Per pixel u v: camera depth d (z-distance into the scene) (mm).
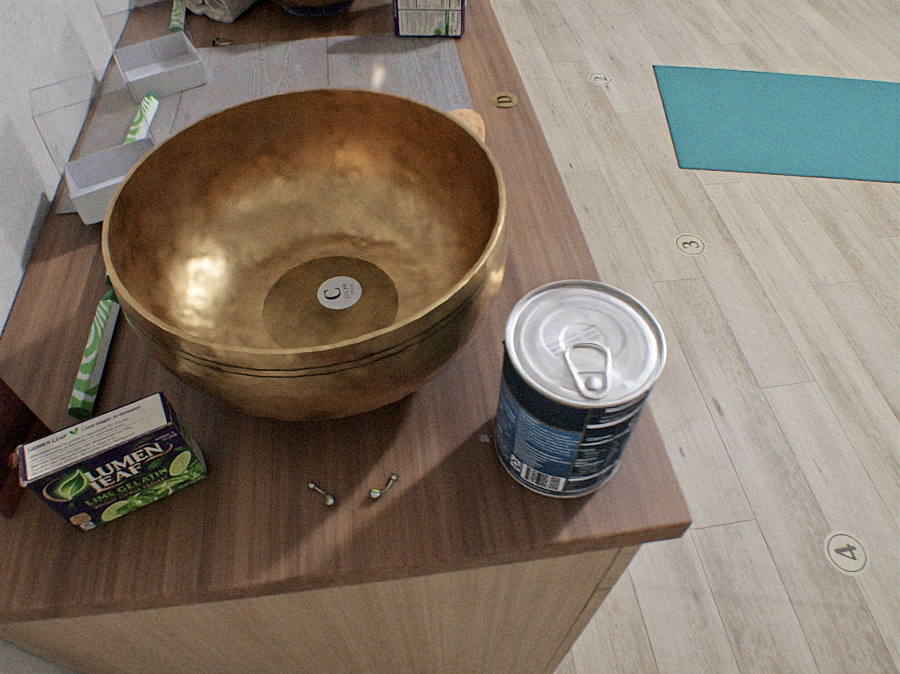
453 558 388
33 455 349
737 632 1096
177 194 470
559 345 350
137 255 435
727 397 1402
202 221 494
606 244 1702
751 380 1430
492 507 407
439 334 357
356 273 504
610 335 355
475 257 480
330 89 476
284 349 324
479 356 481
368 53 758
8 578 375
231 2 800
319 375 336
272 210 527
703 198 1823
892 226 1756
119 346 487
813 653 1071
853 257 1677
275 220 527
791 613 1114
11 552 385
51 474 343
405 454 430
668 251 1686
